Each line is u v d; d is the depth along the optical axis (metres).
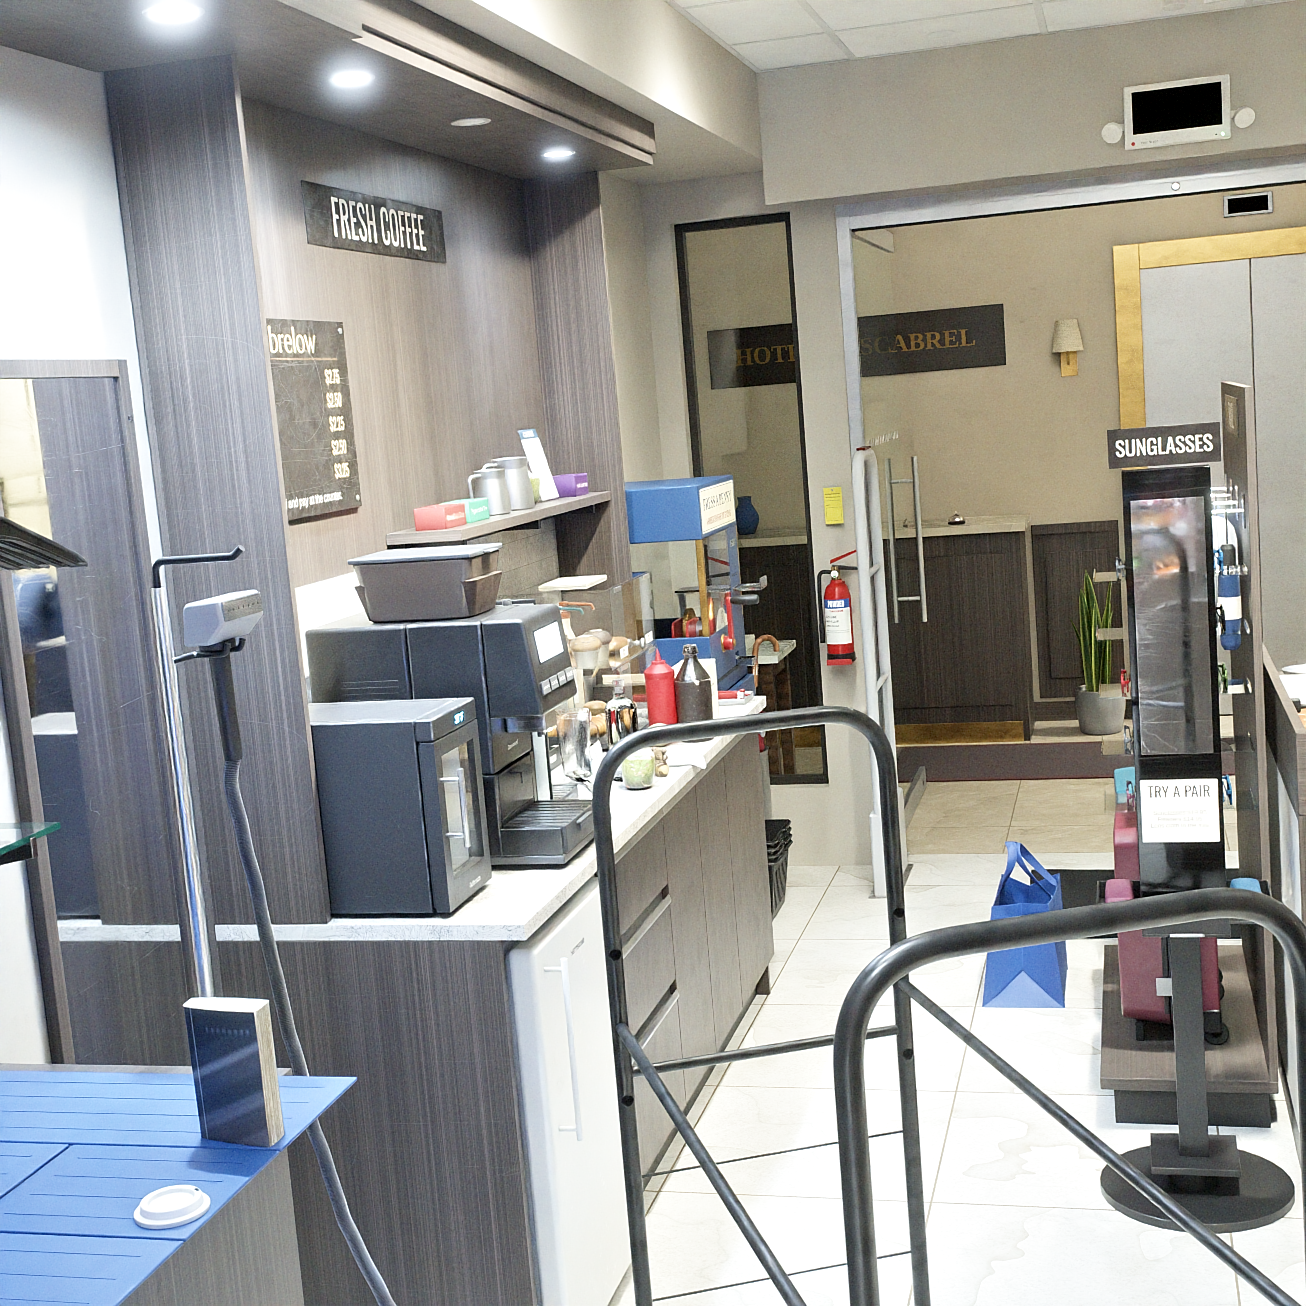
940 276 8.878
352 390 3.937
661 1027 4.051
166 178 3.053
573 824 3.479
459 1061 3.171
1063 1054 4.679
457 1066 3.174
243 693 3.168
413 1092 3.204
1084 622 8.566
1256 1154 3.966
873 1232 1.682
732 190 6.390
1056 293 8.750
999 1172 4.024
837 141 5.978
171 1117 2.341
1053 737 8.658
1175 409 8.669
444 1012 3.164
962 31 5.613
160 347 3.105
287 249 3.660
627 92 4.501
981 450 8.957
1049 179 6.112
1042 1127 4.242
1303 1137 1.783
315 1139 2.768
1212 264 8.526
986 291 8.833
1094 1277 3.533
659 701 4.595
